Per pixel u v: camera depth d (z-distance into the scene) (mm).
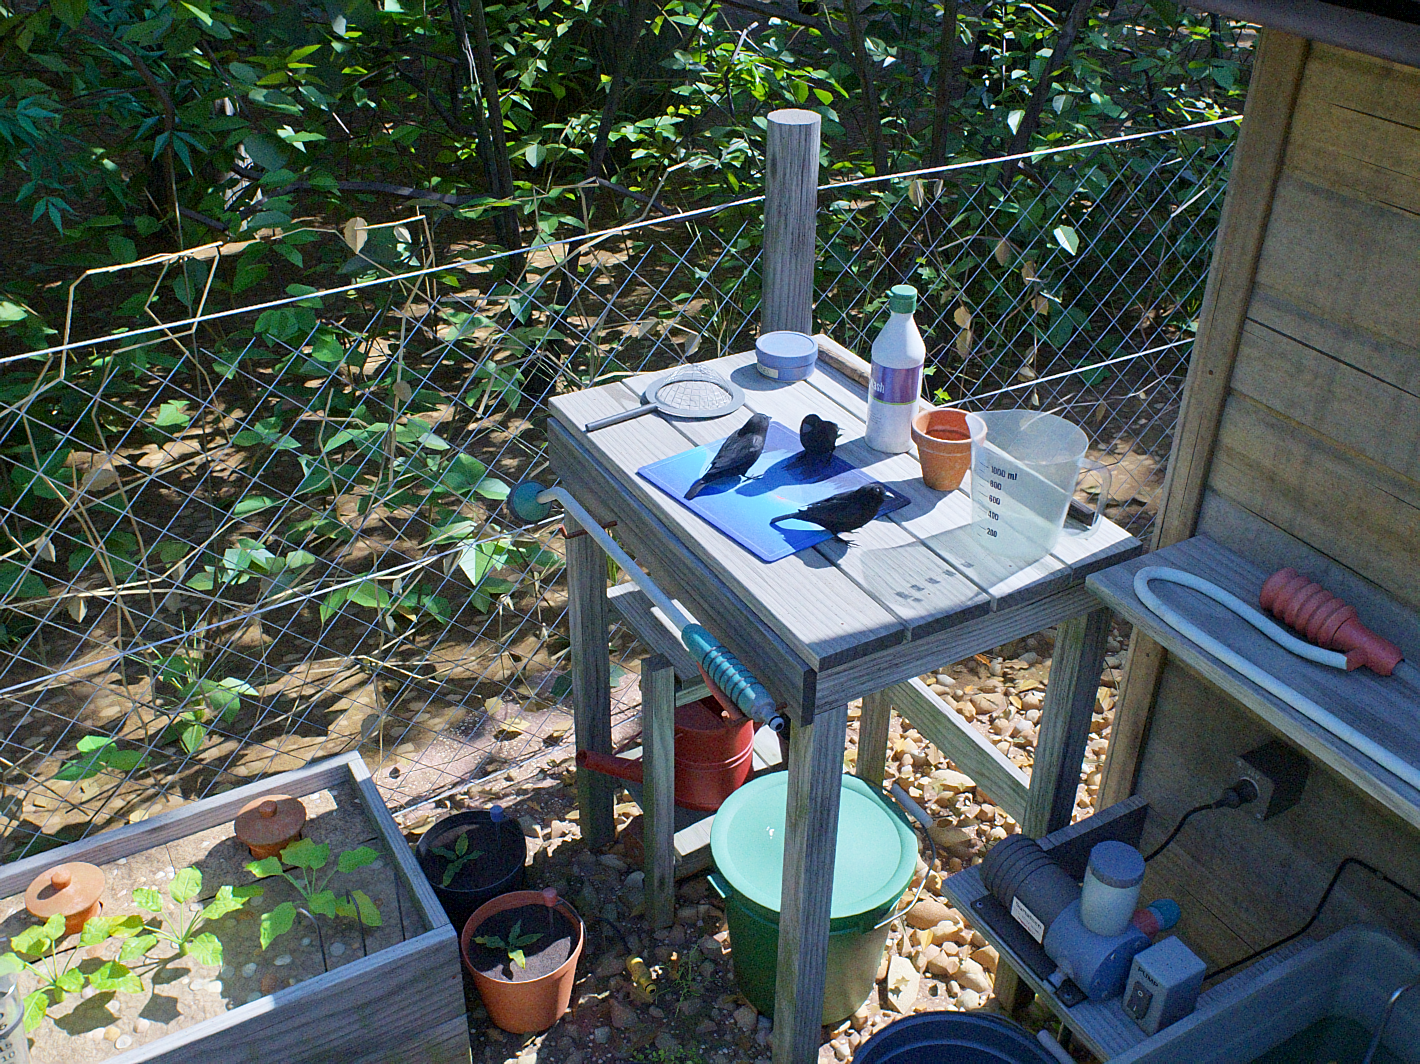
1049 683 1741
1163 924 1550
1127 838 1808
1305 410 1426
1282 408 1451
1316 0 1166
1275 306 1427
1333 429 1402
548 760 2464
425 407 3266
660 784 1987
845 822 1977
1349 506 1409
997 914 1618
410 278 2878
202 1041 1614
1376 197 1303
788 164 2046
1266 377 1458
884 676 1503
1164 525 1627
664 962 2113
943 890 1673
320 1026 1700
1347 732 1278
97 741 2310
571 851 2273
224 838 1919
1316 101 1325
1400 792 1229
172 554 2415
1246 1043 1432
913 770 2493
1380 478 1372
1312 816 1560
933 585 1526
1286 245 1396
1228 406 1512
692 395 1907
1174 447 1581
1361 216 1315
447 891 2030
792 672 1454
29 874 1832
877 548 1588
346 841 1920
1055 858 1738
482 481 2551
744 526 1616
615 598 2072
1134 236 4004
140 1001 1688
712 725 2096
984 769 1961
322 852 1817
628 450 1773
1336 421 1397
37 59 2589
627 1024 2005
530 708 2446
